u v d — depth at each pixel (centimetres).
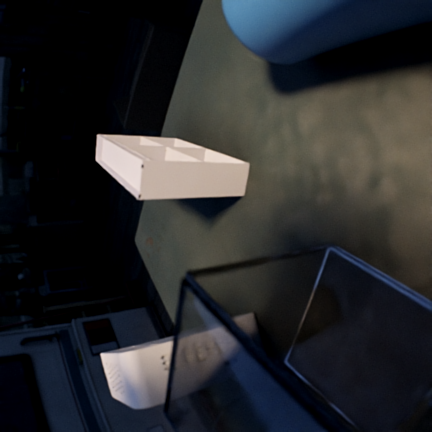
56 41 239.6
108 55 274.7
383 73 10.9
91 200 379.7
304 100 14.6
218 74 20.3
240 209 19.3
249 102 18.0
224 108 20.0
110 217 309.7
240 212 19.3
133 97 158.8
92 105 354.6
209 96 21.4
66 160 288.8
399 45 10.1
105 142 21.8
